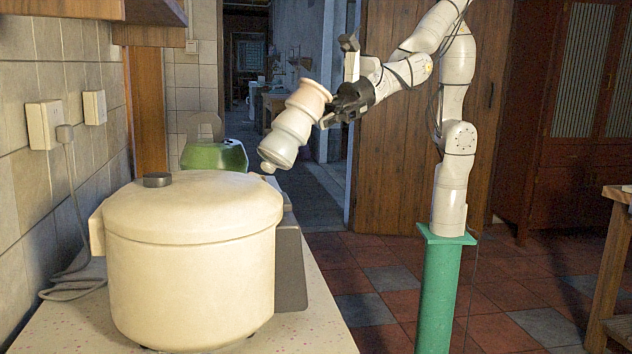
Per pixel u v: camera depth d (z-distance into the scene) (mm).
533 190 2962
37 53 820
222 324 602
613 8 2748
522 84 3026
